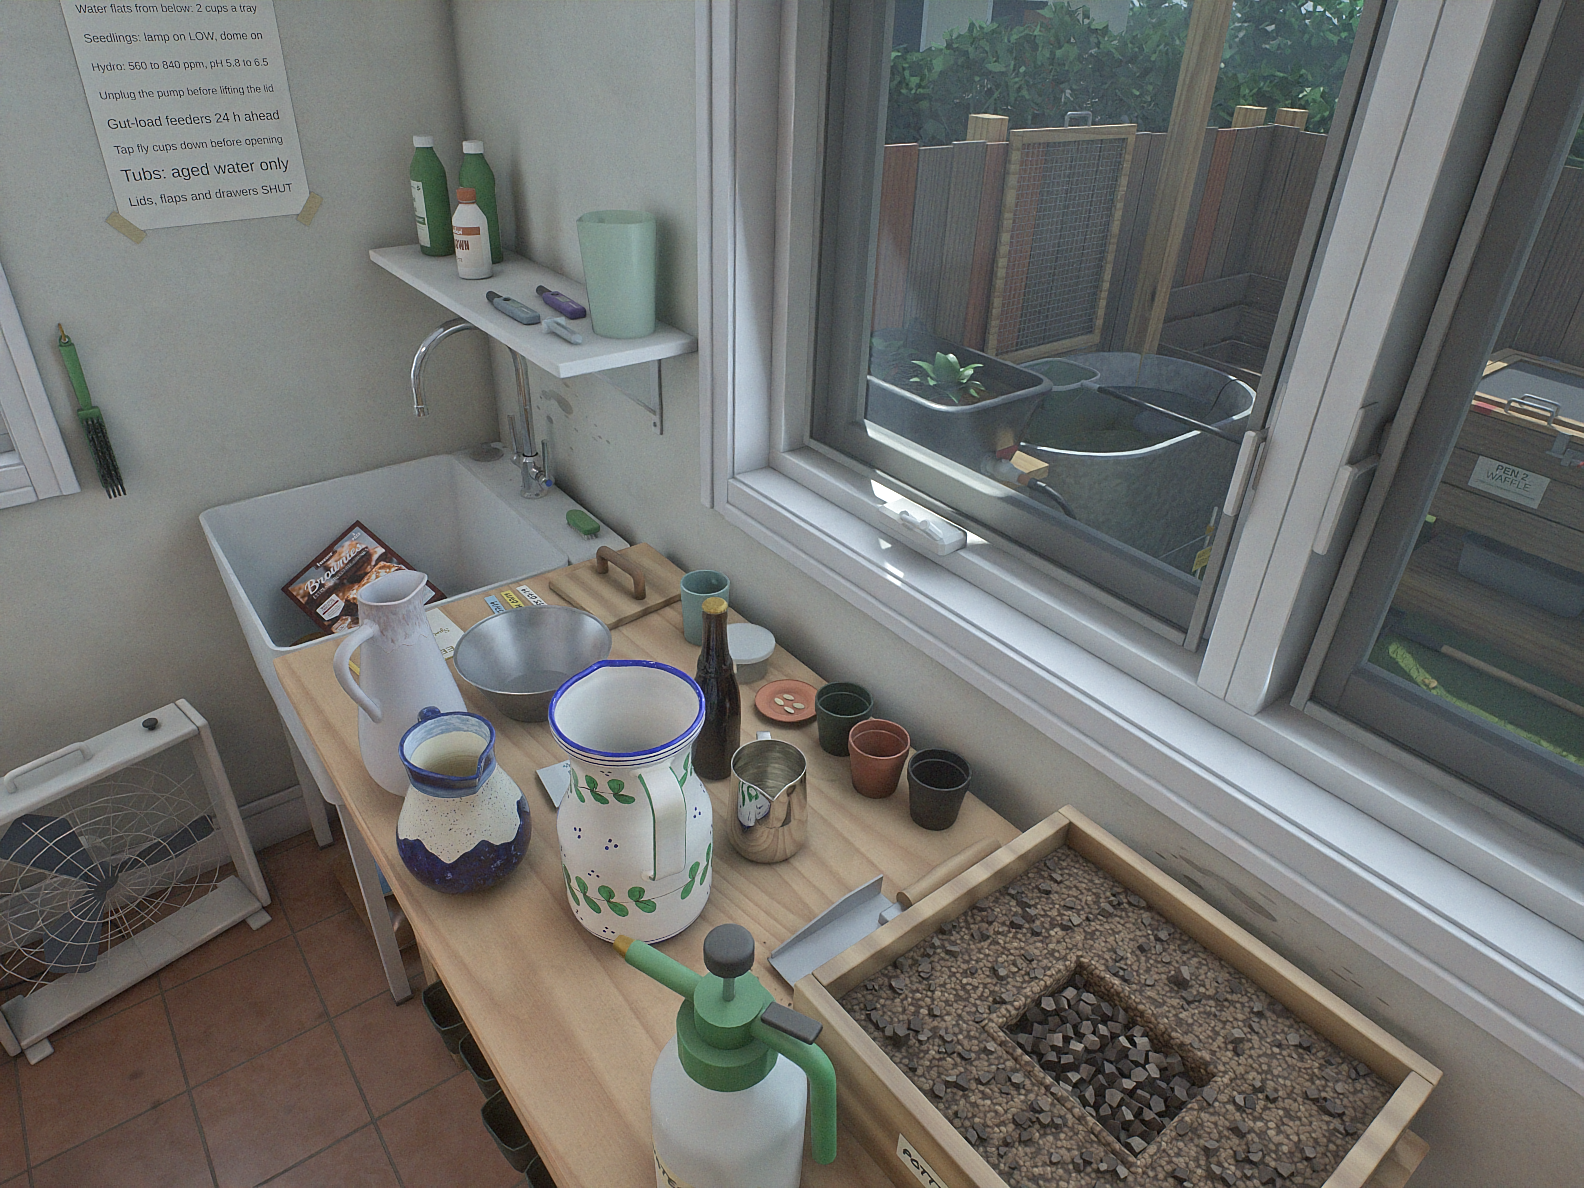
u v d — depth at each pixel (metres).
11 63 1.404
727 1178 0.679
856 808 1.147
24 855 1.675
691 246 1.358
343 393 1.917
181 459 1.784
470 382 2.071
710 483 1.477
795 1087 0.700
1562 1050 0.725
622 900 0.911
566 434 1.882
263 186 1.677
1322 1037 0.819
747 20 1.147
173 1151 1.631
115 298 1.613
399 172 1.807
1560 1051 0.725
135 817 2.015
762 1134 0.673
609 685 0.941
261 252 1.721
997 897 0.937
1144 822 1.015
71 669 1.816
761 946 0.975
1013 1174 0.712
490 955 0.952
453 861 0.962
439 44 1.754
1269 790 0.904
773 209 1.285
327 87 1.674
